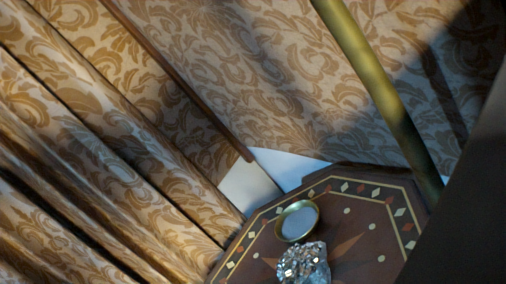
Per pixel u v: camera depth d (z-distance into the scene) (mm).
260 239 796
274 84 766
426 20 459
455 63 482
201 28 758
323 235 709
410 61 529
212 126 1034
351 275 628
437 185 426
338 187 753
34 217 745
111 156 793
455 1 412
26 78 690
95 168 819
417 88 561
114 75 890
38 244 770
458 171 192
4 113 719
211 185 960
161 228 911
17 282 728
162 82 950
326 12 321
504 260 153
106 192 811
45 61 741
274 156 1029
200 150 1027
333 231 701
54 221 750
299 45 636
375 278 599
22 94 719
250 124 959
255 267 761
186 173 893
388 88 362
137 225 836
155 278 908
